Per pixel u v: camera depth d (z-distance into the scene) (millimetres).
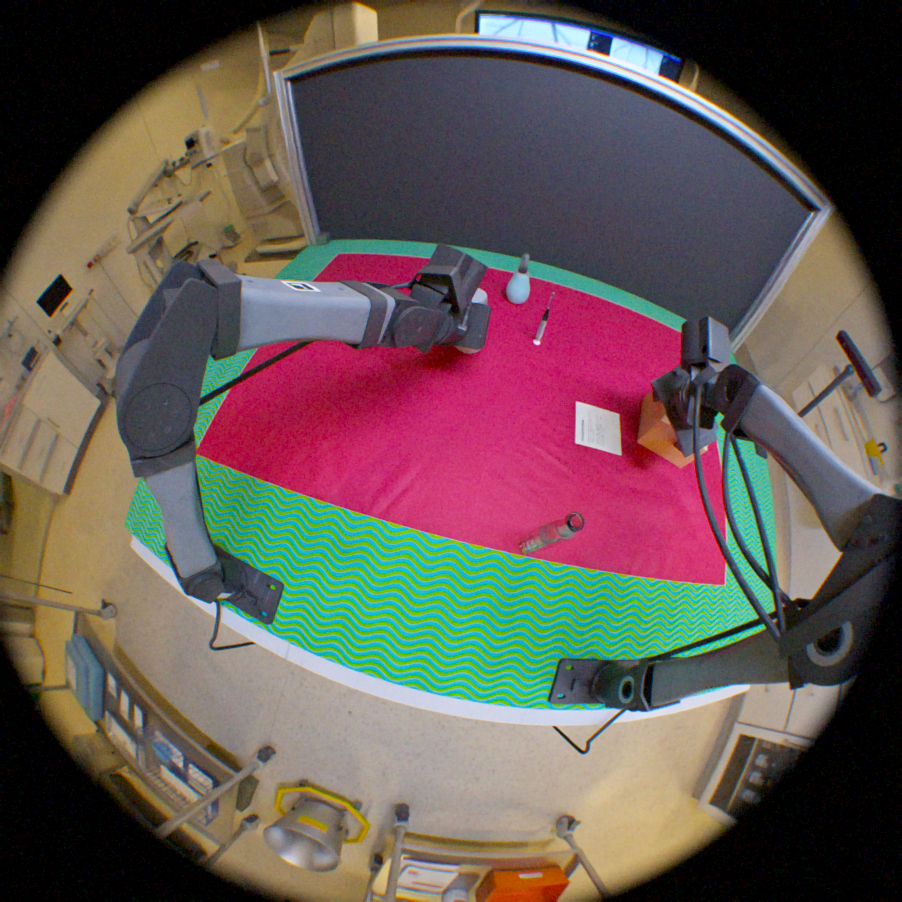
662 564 410
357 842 431
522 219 649
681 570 402
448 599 402
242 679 859
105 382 1359
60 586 792
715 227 383
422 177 591
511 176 536
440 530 443
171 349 125
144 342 138
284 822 353
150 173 835
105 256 959
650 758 636
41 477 769
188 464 191
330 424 518
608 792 579
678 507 452
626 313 679
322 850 329
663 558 414
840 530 54
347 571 416
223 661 882
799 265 701
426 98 348
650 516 447
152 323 141
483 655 367
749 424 173
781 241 247
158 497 178
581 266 722
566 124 340
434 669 358
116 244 1003
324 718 825
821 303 591
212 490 463
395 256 759
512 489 470
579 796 600
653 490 467
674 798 425
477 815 601
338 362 579
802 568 774
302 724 801
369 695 884
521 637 376
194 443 186
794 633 64
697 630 350
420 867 293
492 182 567
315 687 883
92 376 1362
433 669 358
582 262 708
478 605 398
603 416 530
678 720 711
